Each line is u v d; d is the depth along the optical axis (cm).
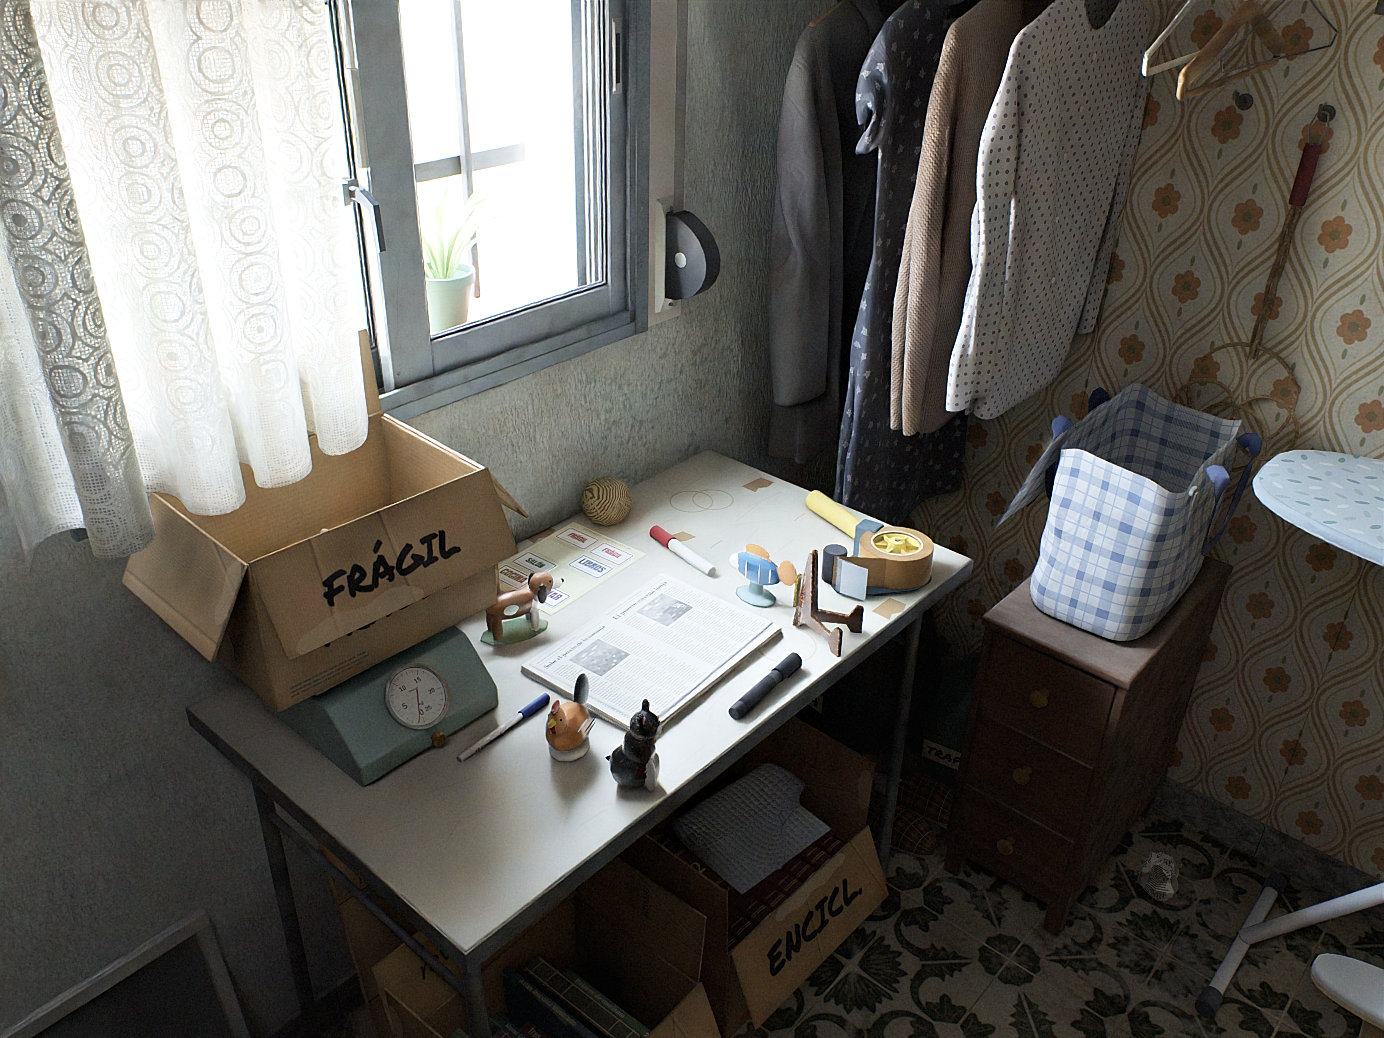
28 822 133.7
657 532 177.4
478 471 132.5
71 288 107.8
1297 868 219.0
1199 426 194.1
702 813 196.0
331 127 117.8
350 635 127.4
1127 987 197.6
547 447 178.3
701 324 196.8
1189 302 194.8
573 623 159.1
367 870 120.6
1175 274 194.6
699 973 172.0
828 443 212.6
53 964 143.2
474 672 140.0
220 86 113.9
